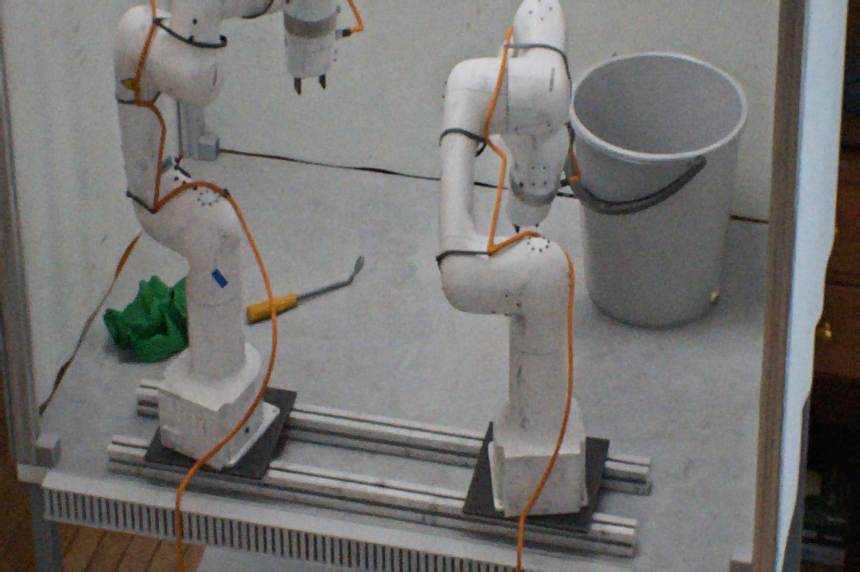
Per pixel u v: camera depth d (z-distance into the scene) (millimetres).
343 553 3264
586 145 3527
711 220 3541
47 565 3459
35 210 3396
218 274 3236
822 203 3510
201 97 3119
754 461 3351
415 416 3448
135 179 3262
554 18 3227
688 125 3702
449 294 3139
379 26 3863
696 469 3341
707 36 3721
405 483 3277
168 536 3330
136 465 3353
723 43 3721
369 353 3569
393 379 3518
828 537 4393
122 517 3338
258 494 3315
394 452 3377
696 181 3488
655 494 3301
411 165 3942
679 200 3494
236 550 3308
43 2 3361
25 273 3285
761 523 3111
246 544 3301
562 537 3215
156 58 3129
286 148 3994
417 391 3494
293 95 3949
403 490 3272
